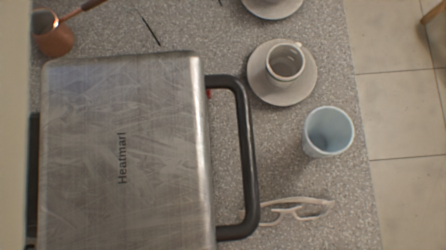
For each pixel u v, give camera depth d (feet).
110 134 1.922
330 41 2.459
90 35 2.464
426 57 5.612
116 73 1.991
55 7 2.506
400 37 5.679
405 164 5.276
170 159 1.896
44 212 1.846
